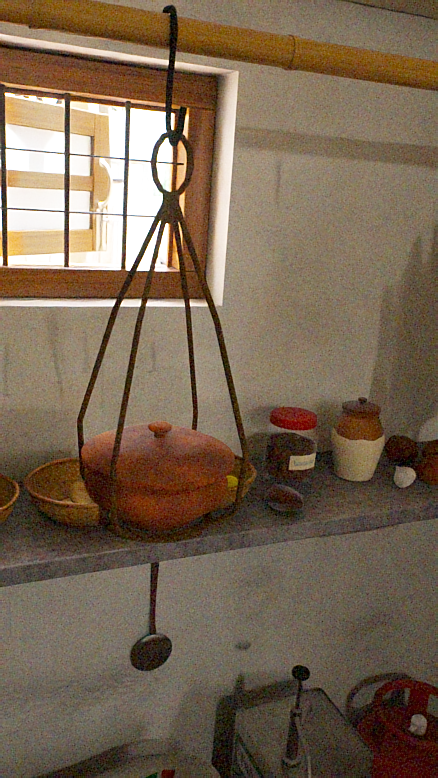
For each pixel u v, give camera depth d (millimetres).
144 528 768
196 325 1452
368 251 1572
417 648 2015
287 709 1654
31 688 1536
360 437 1465
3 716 1527
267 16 1333
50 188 1573
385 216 1564
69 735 1611
